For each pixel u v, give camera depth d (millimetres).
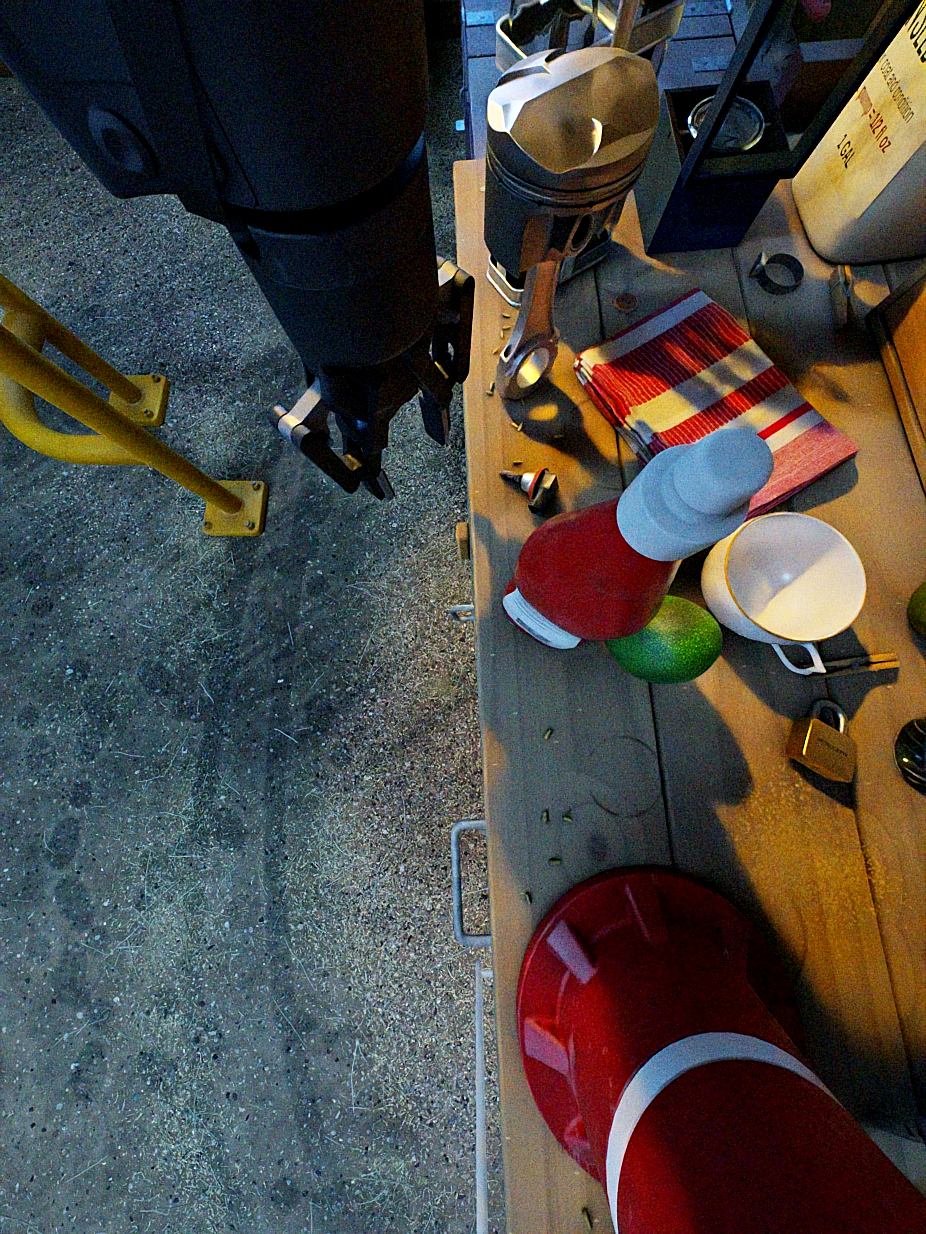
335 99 76
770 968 239
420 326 138
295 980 1042
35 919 1092
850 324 328
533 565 160
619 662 236
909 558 296
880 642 285
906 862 258
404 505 1289
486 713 285
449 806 1112
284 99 73
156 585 1266
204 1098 1000
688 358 322
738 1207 125
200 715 1183
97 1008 1045
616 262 356
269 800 1130
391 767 1136
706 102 306
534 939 250
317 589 1244
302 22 66
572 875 263
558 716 283
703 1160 138
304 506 1300
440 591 1230
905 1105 234
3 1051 1034
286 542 1278
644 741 278
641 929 234
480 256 362
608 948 234
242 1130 985
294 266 106
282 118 76
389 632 1211
